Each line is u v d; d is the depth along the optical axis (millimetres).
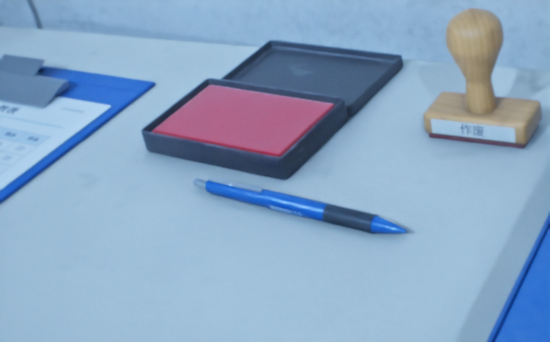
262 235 538
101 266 541
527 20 667
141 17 842
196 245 542
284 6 761
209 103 647
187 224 560
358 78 662
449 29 546
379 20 725
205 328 482
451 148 576
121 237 561
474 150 570
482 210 521
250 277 509
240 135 605
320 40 762
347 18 738
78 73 751
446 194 539
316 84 666
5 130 691
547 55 674
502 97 579
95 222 579
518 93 614
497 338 376
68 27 894
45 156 650
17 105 721
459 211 524
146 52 768
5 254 569
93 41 805
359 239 519
